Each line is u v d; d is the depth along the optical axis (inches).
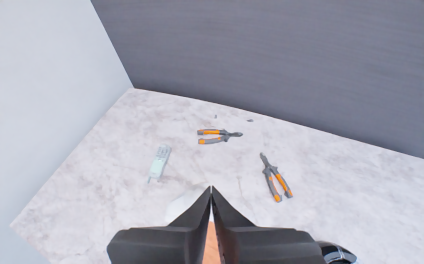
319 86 18.03
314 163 18.86
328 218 14.62
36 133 16.87
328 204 15.53
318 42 13.96
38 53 14.77
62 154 21.07
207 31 17.57
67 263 12.34
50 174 19.80
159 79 28.58
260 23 14.70
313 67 16.37
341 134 23.08
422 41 10.22
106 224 14.74
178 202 16.16
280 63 17.73
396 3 9.25
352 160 18.87
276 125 23.05
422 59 11.12
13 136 14.58
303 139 21.33
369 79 14.60
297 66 17.12
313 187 16.88
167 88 30.18
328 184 16.98
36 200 16.00
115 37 22.66
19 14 12.21
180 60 23.04
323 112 21.10
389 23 10.32
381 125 18.50
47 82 16.60
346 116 19.88
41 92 16.27
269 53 17.21
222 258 2.66
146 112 25.22
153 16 17.82
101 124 23.87
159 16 17.61
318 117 22.28
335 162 18.80
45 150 18.44
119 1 17.17
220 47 18.94
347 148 20.13
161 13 17.19
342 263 10.85
